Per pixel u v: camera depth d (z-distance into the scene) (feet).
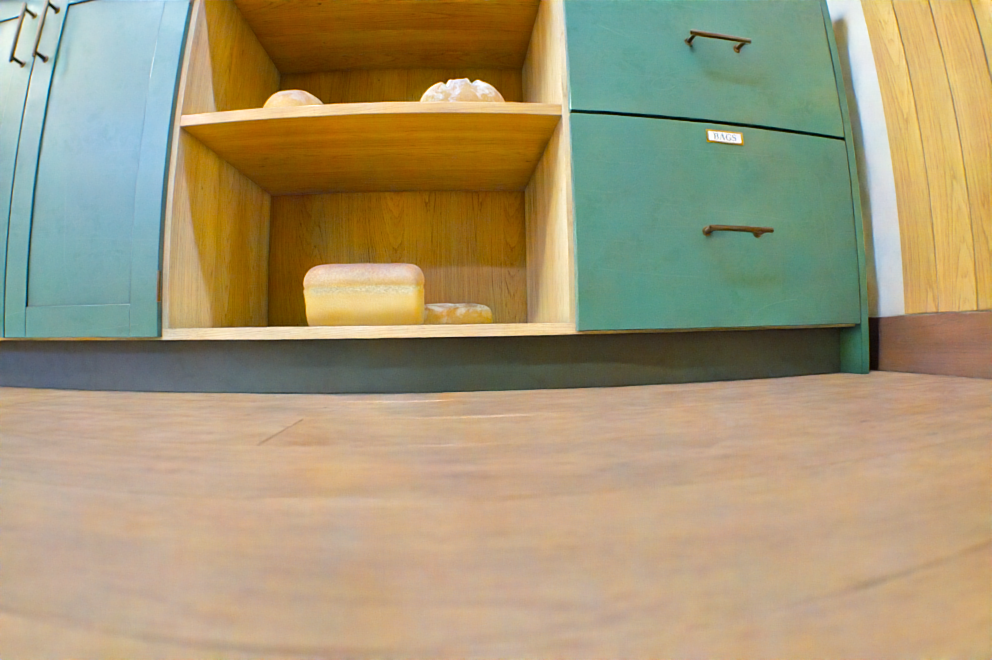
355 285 3.166
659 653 0.498
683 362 3.290
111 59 2.728
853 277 3.216
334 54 4.397
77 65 2.696
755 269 3.127
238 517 0.907
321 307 3.174
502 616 0.596
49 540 0.674
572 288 3.058
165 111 2.751
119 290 2.708
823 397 2.309
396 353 3.095
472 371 3.141
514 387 3.165
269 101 3.109
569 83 3.036
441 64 4.749
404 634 0.549
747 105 3.167
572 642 0.534
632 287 3.031
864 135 3.439
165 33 2.759
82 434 1.536
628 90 3.075
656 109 3.090
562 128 3.104
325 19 3.812
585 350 3.221
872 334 3.426
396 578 0.699
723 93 3.150
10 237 2.596
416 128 3.242
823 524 0.806
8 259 2.591
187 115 2.830
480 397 2.858
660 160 3.080
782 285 3.146
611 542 0.825
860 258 3.228
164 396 2.714
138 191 2.720
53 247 2.656
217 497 1.021
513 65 4.821
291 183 4.271
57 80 2.675
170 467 1.226
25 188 2.617
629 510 0.979
